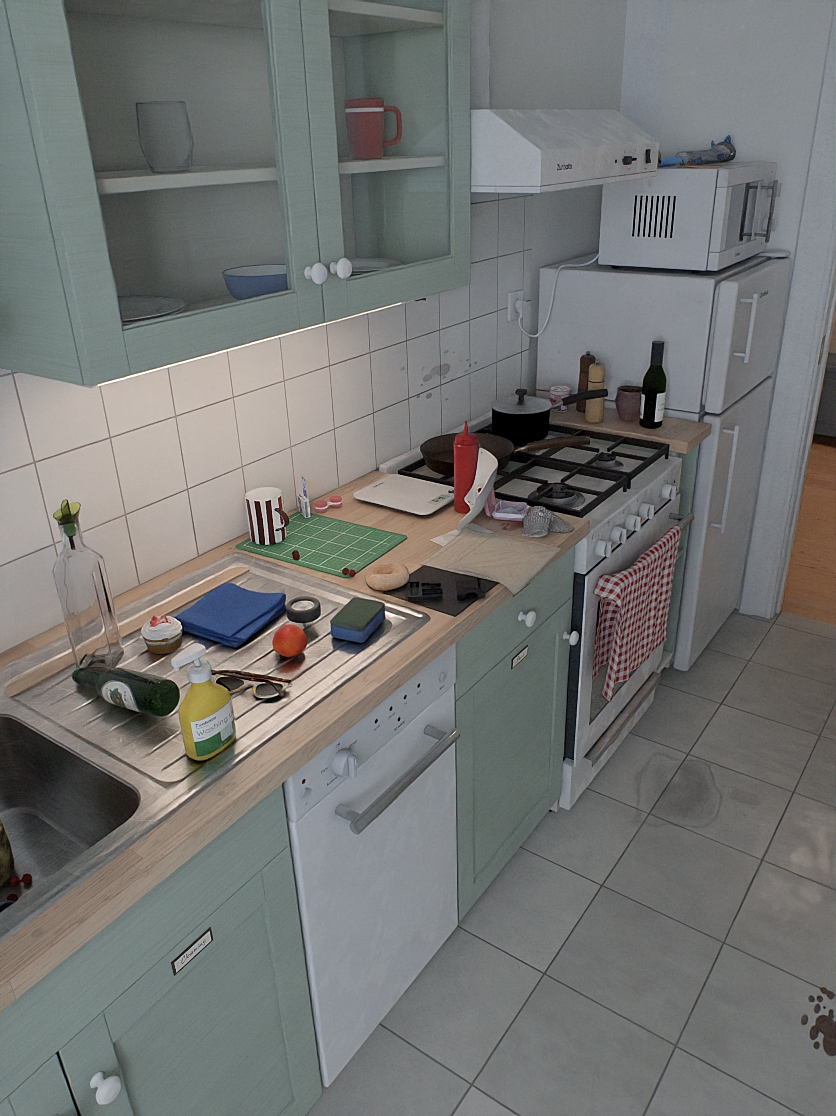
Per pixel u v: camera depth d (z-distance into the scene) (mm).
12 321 1198
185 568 1734
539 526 1820
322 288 1464
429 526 1884
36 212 1073
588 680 2134
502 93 2288
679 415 2532
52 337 1157
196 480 1728
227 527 1830
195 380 1666
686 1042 1751
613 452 2282
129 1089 1148
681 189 2332
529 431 2350
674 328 2442
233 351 1727
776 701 2771
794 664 2956
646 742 2606
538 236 2622
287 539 1838
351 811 1362
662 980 1879
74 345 1136
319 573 1697
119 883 1002
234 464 1803
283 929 1343
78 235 1080
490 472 1871
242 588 1609
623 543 2036
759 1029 1771
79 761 1216
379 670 1384
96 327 1131
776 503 3050
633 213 2430
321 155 1386
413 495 2001
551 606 1908
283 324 1407
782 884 2106
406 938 1698
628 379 2581
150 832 1074
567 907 2063
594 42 2618
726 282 2317
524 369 2731
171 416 1639
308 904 1376
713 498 2609
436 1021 1808
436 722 1584
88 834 1276
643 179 2379
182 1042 1217
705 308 2371
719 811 2335
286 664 1415
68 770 1246
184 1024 1210
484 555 1736
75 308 1105
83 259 1093
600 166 1856
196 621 1501
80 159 1059
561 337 2656
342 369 2012
